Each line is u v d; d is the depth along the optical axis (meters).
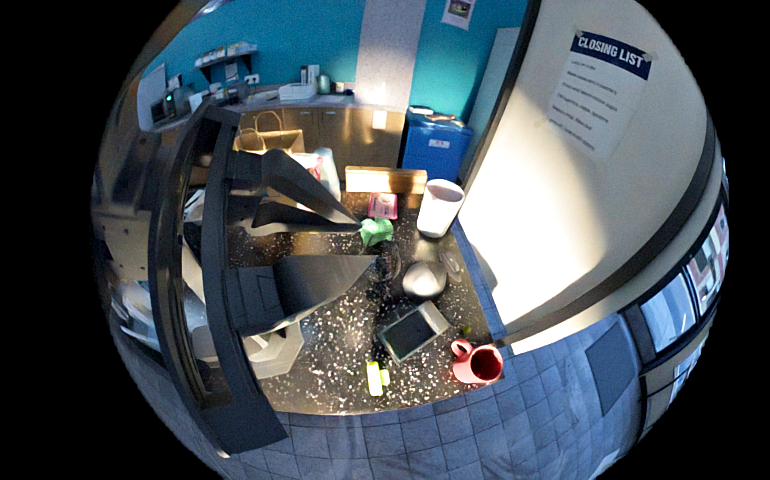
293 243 0.557
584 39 0.201
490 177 0.622
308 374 0.323
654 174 0.155
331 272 0.074
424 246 0.652
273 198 0.549
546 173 0.400
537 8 0.266
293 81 1.497
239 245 0.500
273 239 0.550
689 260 0.580
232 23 0.803
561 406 0.766
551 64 0.318
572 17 0.194
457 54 1.664
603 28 0.138
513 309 0.497
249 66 1.268
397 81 1.329
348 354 0.378
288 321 0.077
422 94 1.977
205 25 0.594
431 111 1.901
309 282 0.059
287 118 1.371
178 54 0.619
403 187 0.823
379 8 0.918
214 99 1.223
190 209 0.522
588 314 0.274
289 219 0.104
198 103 1.060
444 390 0.350
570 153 0.328
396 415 0.755
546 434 0.619
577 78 0.264
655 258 0.156
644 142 0.163
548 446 0.534
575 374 0.945
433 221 0.627
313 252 0.552
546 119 0.377
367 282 0.521
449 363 0.399
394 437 0.656
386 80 1.309
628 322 1.270
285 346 0.345
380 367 0.371
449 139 1.837
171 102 0.788
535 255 0.436
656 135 0.135
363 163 1.862
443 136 1.804
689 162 0.077
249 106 1.181
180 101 0.913
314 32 1.257
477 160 0.649
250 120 1.273
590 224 0.293
